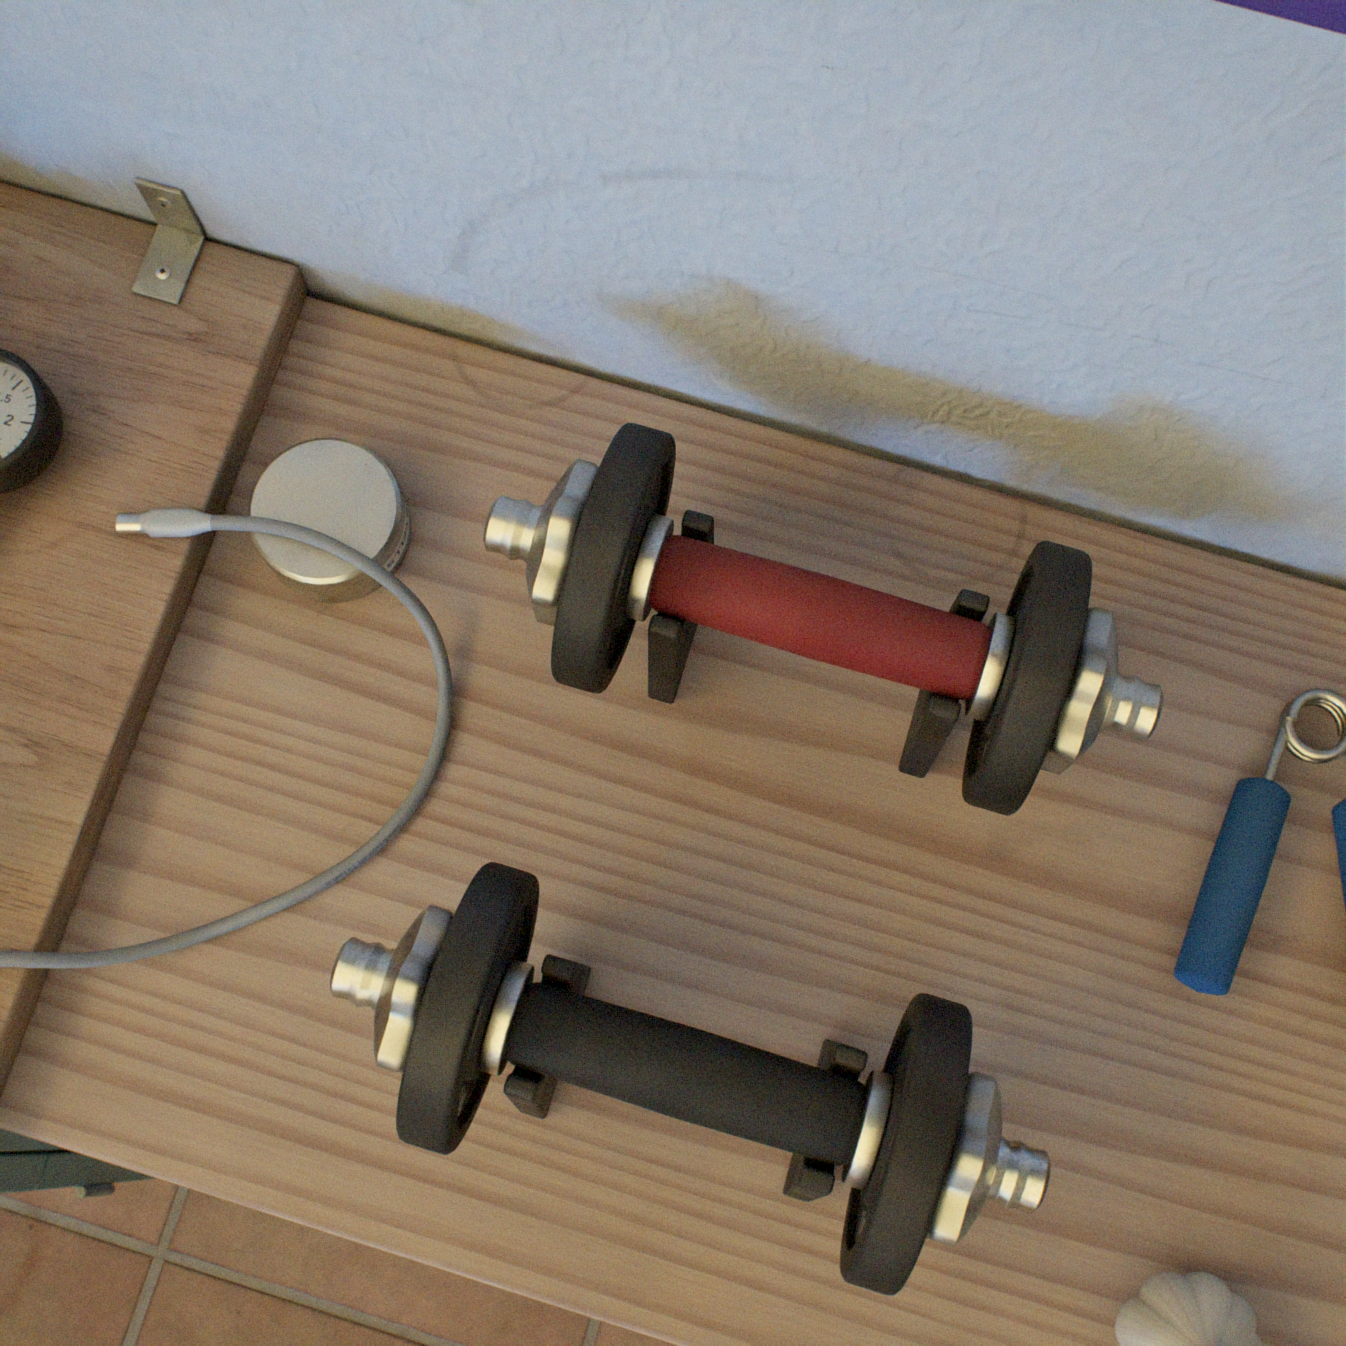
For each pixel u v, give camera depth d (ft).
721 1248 2.390
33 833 2.438
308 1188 2.407
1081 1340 2.362
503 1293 4.905
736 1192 2.407
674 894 2.505
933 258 2.089
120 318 2.624
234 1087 2.439
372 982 2.177
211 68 2.171
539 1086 2.181
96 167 2.548
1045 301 2.107
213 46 2.119
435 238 2.438
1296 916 2.499
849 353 2.395
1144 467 2.460
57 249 2.651
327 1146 2.421
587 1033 2.146
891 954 2.485
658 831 2.527
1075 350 2.200
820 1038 2.457
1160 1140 2.425
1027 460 2.554
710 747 2.556
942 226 2.015
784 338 2.411
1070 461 2.514
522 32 1.895
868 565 2.623
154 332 2.619
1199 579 2.619
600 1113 2.432
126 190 2.593
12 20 2.205
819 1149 2.132
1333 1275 2.383
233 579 2.616
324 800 2.536
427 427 2.675
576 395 2.688
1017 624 2.269
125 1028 2.458
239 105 2.240
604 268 2.371
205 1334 4.878
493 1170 2.413
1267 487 2.405
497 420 2.678
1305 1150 2.422
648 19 1.804
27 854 2.431
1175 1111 2.434
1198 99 1.665
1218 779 2.547
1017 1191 2.119
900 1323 2.367
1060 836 2.526
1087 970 2.481
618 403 2.685
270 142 2.312
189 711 2.567
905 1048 2.235
